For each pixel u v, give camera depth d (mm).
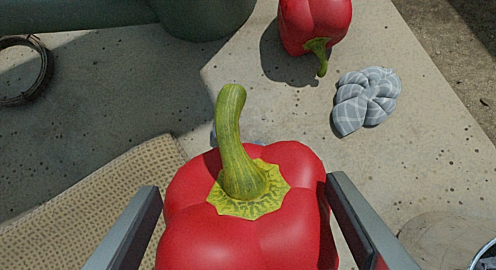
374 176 256
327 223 84
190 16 253
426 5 1118
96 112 302
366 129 265
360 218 64
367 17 288
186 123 287
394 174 255
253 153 102
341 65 280
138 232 69
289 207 81
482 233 172
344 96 260
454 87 1046
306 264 74
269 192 85
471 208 243
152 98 297
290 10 230
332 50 284
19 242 252
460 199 245
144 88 301
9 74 323
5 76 323
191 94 293
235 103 79
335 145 266
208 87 292
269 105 281
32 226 251
